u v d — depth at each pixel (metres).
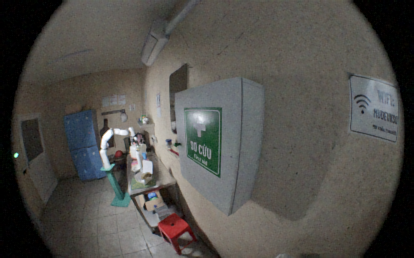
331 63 0.121
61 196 0.733
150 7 0.586
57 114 1.054
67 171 1.378
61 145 1.246
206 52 0.465
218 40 0.389
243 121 0.243
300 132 0.240
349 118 0.117
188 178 0.498
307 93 0.204
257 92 0.265
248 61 0.319
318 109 0.189
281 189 0.300
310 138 0.218
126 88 2.407
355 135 0.106
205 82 0.515
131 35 1.011
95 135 1.811
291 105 0.249
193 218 1.055
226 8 0.292
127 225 1.032
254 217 0.399
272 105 0.295
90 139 1.686
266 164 0.342
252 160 0.313
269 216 0.337
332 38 0.082
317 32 0.109
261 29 0.237
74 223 0.494
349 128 0.120
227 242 0.609
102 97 2.008
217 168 0.314
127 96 2.482
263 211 0.361
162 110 1.130
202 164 0.374
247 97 0.238
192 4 0.406
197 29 0.475
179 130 0.477
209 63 0.466
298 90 0.222
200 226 0.953
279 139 0.296
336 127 0.153
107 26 0.571
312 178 0.215
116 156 2.356
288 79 0.236
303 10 0.096
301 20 0.125
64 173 1.282
